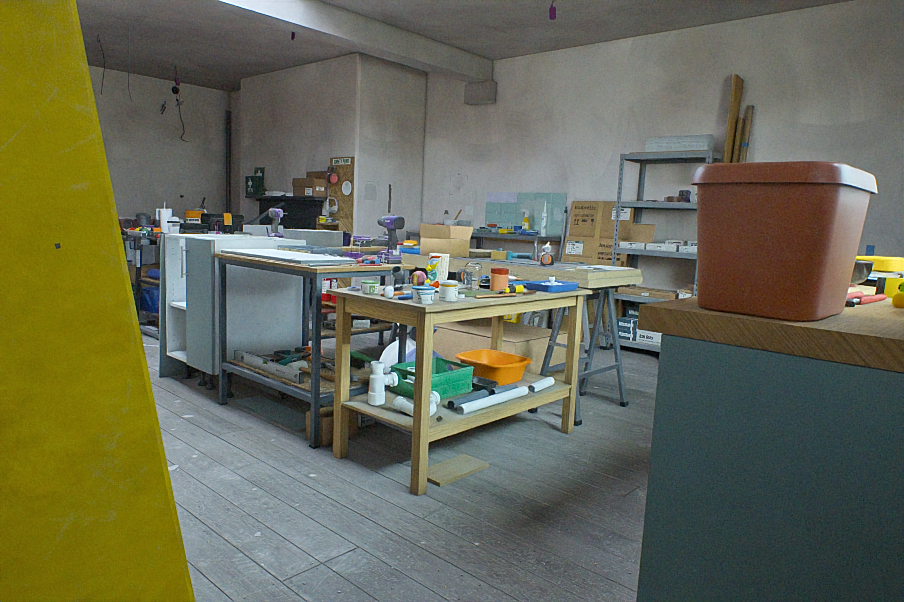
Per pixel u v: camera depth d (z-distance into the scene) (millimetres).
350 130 6465
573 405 3107
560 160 5932
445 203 6963
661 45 5202
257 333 3495
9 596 142
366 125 6479
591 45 5633
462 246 3820
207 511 2143
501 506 2290
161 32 5882
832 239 865
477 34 5503
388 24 5327
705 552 953
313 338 2702
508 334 3704
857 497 812
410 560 1897
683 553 977
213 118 8622
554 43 5668
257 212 7780
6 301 138
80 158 147
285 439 2858
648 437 3111
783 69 4599
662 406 984
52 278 144
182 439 2796
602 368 3457
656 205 4912
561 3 4627
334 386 2878
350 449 2773
